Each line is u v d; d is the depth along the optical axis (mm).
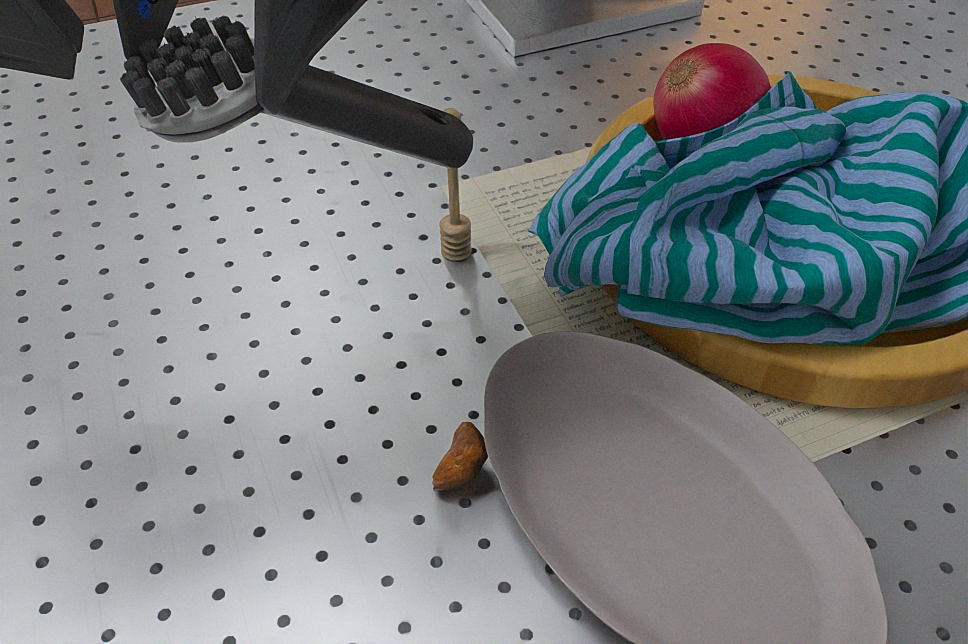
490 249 572
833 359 463
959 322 512
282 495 444
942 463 459
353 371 501
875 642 371
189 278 553
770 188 525
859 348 468
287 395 489
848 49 749
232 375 498
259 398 487
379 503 441
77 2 2372
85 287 547
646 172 525
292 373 500
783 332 457
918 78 717
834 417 479
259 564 418
